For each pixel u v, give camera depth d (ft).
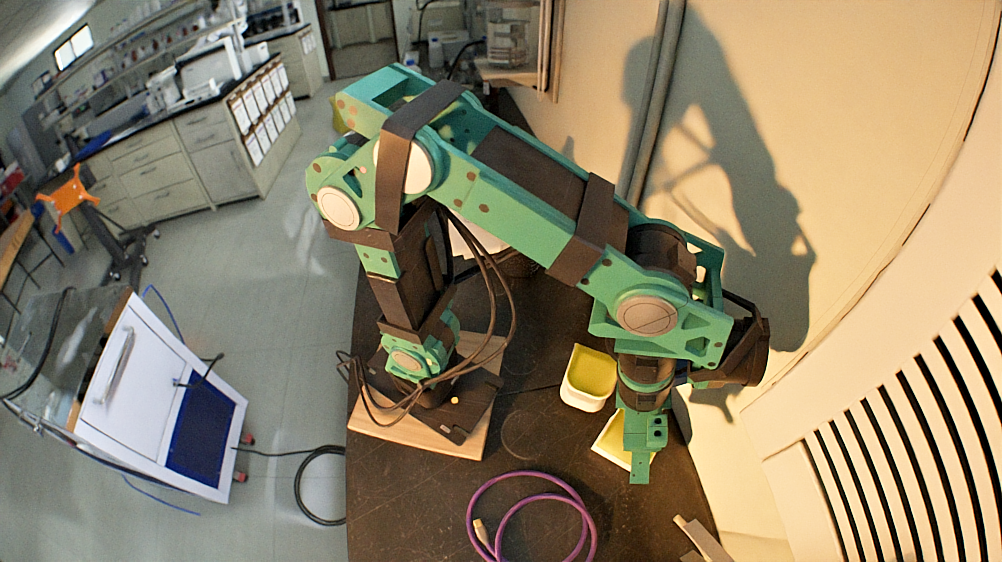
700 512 1.344
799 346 0.902
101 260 6.408
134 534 2.550
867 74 0.493
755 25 0.815
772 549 0.892
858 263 0.659
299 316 5.299
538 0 2.700
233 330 5.075
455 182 0.697
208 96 5.395
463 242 2.611
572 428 1.700
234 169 6.825
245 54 6.411
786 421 0.593
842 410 0.444
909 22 0.300
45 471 2.496
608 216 0.731
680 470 1.504
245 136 6.540
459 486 1.512
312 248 6.377
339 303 5.483
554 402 1.800
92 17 6.889
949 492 0.173
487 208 0.696
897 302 0.335
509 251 1.127
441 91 0.728
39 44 4.839
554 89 2.826
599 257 0.678
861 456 0.379
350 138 0.814
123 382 1.952
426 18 7.199
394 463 1.579
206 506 3.153
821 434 0.489
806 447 0.535
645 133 1.580
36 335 1.659
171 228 7.107
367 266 1.039
